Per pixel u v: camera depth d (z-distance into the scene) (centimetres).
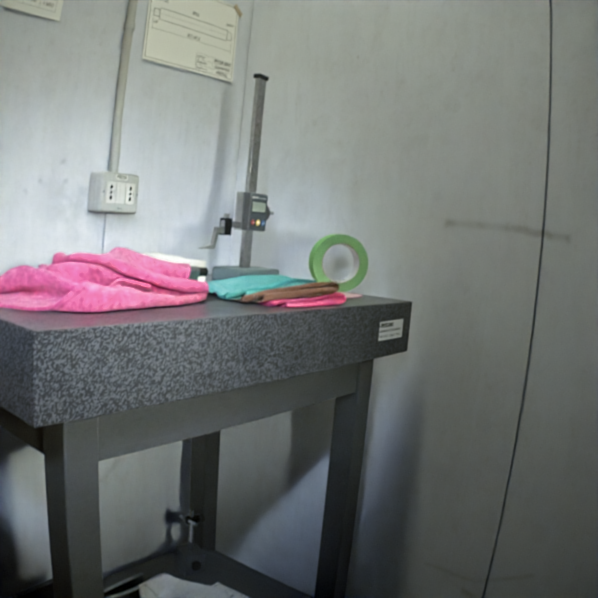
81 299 70.0
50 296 76.2
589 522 106.3
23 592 99.7
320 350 96.5
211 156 150.1
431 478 127.3
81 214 122.4
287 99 147.3
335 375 109.5
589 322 106.8
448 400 124.8
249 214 123.0
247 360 82.8
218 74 147.2
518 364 115.6
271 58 150.0
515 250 115.3
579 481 107.8
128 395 67.0
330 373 108.1
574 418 108.7
